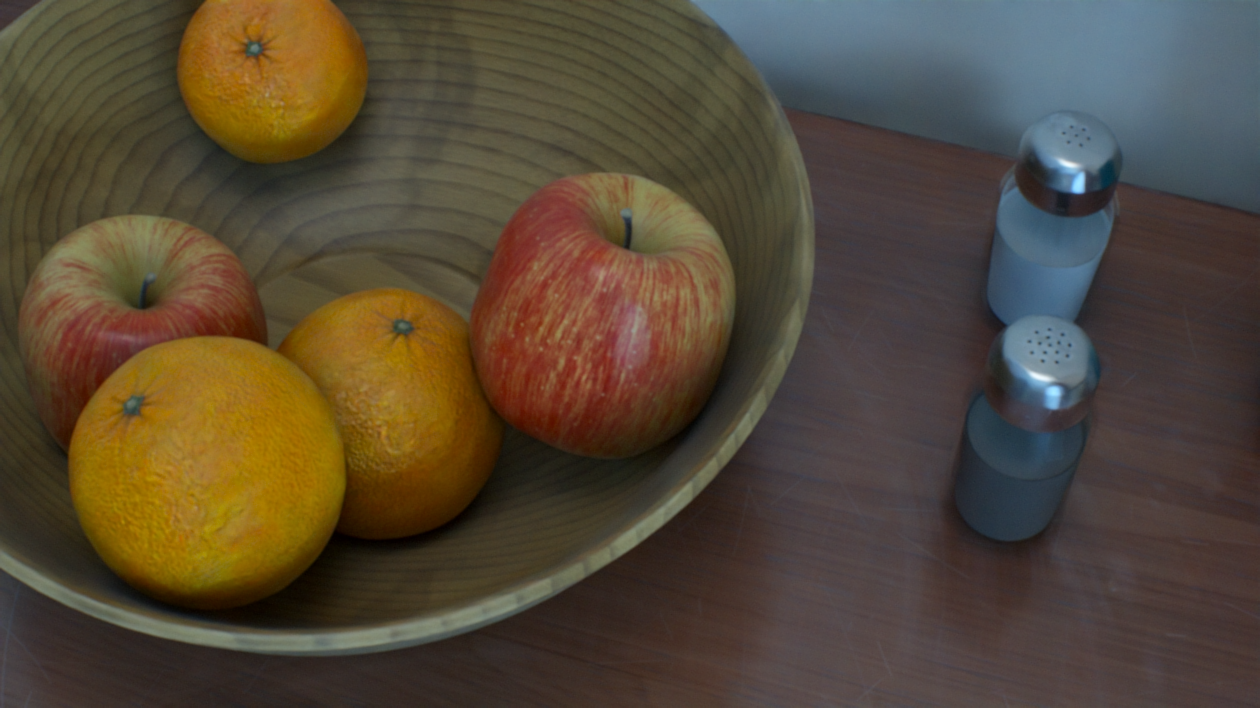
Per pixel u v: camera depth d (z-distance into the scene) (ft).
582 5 2.177
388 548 1.983
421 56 2.266
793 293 1.870
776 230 1.957
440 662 1.993
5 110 2.089
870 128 2.419
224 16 2.101
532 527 1.953
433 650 2.001
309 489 1.710
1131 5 2.240
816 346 2.223
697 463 1.766
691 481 1.744
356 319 1.895
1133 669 1.981
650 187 1.889
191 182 2.224
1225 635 2.002
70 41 2.134
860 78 2.470
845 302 2.259
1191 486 2.110
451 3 2.236
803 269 1.883
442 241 2.249
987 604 2.028
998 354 1.877
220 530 1.666
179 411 1.665
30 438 1.983
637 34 2.146
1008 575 2.048
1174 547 2.065
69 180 2.158
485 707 1.964
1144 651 1.993
